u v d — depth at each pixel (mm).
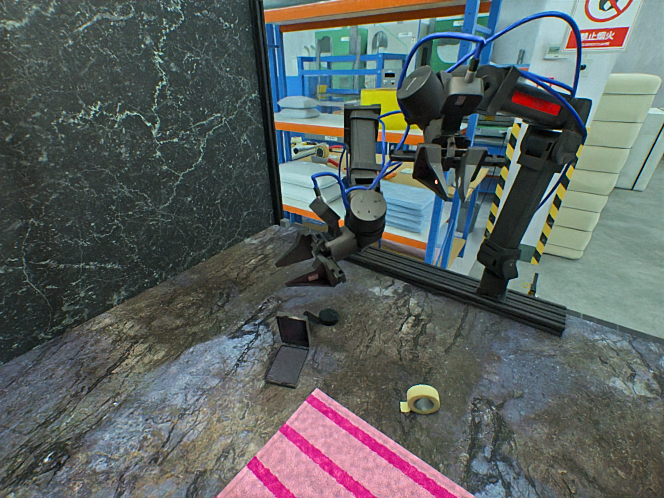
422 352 677
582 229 2520
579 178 2388
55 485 468
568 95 559
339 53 7688
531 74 491
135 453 505
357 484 460
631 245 2880
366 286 886
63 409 573
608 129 2182
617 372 626
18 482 472
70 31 606
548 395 585
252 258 1026
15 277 641
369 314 784
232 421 549
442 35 400
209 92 872
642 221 3318
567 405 567
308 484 461
